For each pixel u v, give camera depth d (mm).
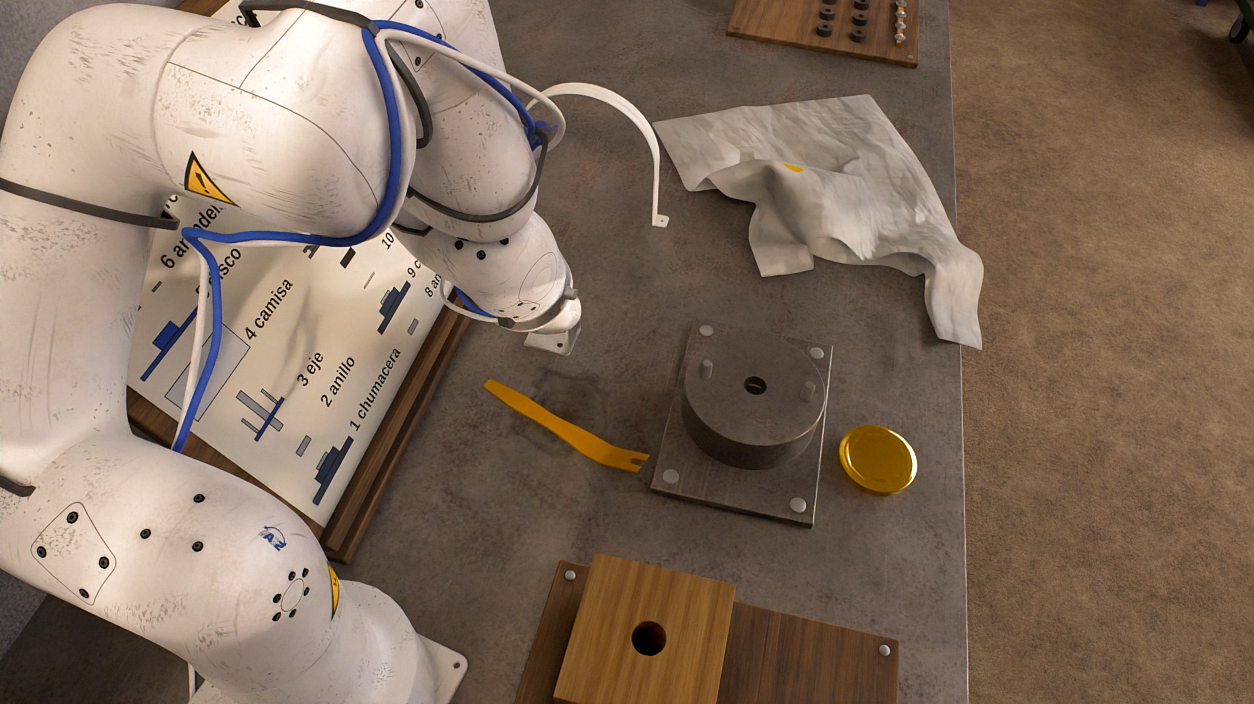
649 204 900
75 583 330
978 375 1772
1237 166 2333
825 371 750
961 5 2865
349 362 644
